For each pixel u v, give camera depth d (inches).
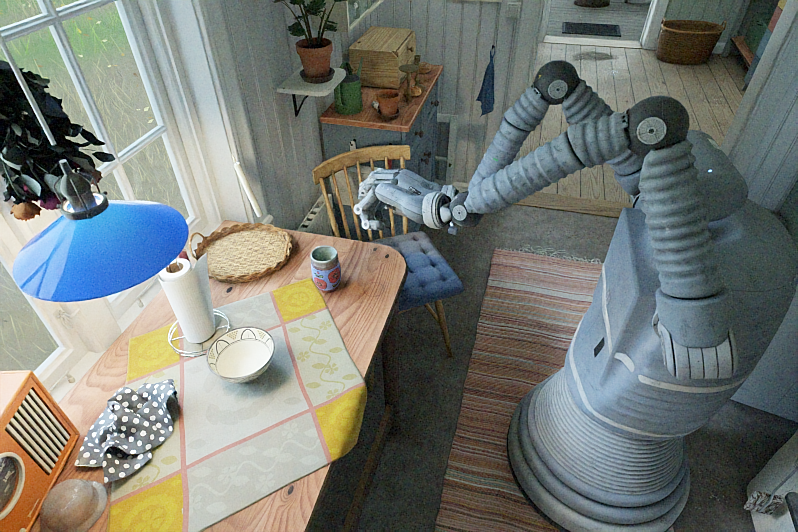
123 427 43.19
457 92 110.64
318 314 55.74
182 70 57.26
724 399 49.01
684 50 189.84
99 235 32.68
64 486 41.64
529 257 108.48
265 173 72.67
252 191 64.94
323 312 55.95
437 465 73.65
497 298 99.17
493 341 90.91
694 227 36.21
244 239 65.86
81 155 41.40
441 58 106.97
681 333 38.42
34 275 32.18
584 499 62.23
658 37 203.74
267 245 64.89
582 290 100.61
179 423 45.77
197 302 49.68
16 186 38.20
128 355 51.73
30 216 39.13
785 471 62.48
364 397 48.04
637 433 53.40
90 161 42.06
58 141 39.55
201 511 39.87
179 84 57.45
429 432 77.65
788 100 95.48
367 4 86.47
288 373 49.78
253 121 67.28
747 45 186.60
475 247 111.61
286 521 39.24
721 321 37.30
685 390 46.52
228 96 59.93
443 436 77.12
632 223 51.95
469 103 111.45
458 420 78.92
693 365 38.66
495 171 57.03
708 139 42.97
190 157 63.26
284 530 38.75
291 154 79.83
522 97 52.71
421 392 83.14
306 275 60.72
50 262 32.15
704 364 38.35
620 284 50.13
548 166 39.97
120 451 43.03
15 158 37.50
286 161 78.50
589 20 238.12
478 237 114.32
